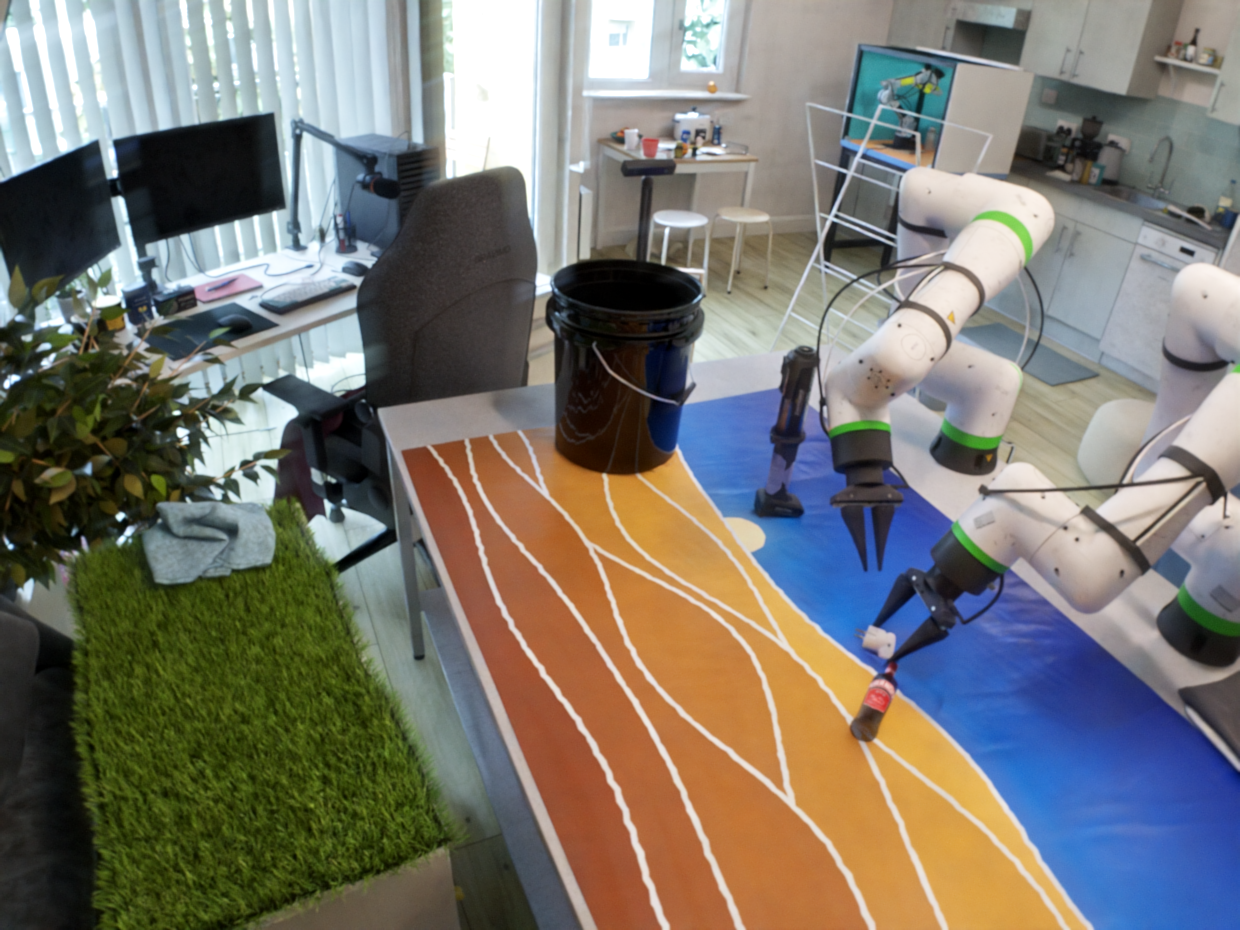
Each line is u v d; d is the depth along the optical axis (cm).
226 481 158.4
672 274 163.0
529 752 105.0
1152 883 90.2
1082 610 100.6
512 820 157.4
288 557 135.0
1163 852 94.0
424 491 153.8
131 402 145.5
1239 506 119.7
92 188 203.0
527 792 99.8
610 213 536.4
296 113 302.6
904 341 117.3
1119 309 407.8
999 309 491.8
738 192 569.4
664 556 141.5
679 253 539.4
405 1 323.8
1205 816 98.4
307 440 207.8
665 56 500.4
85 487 135.5
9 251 169.0
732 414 186.9
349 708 110.3
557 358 156.6
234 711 108.0
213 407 165.2
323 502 223.8
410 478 157.2
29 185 174.4
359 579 248.7
